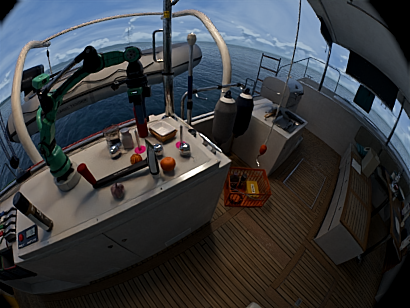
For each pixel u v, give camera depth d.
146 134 0.731
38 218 0.281
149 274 0.905
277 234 1.153
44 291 0.400
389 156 0.877
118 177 0.519
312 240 1.045
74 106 1.161
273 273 0.888
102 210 0.441
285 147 1.365
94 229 0.413
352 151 1.496
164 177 0.563
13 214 0.296
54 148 0.397
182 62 1.698
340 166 1.767
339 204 1.005
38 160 0.658
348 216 0.753
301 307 0.562
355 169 1.173
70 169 0.484
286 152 1.574
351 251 0.602
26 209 0.233
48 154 0.370
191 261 1.012
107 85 1.250
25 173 0.469
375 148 1.199
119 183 0.490
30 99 0.798
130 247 0.655
